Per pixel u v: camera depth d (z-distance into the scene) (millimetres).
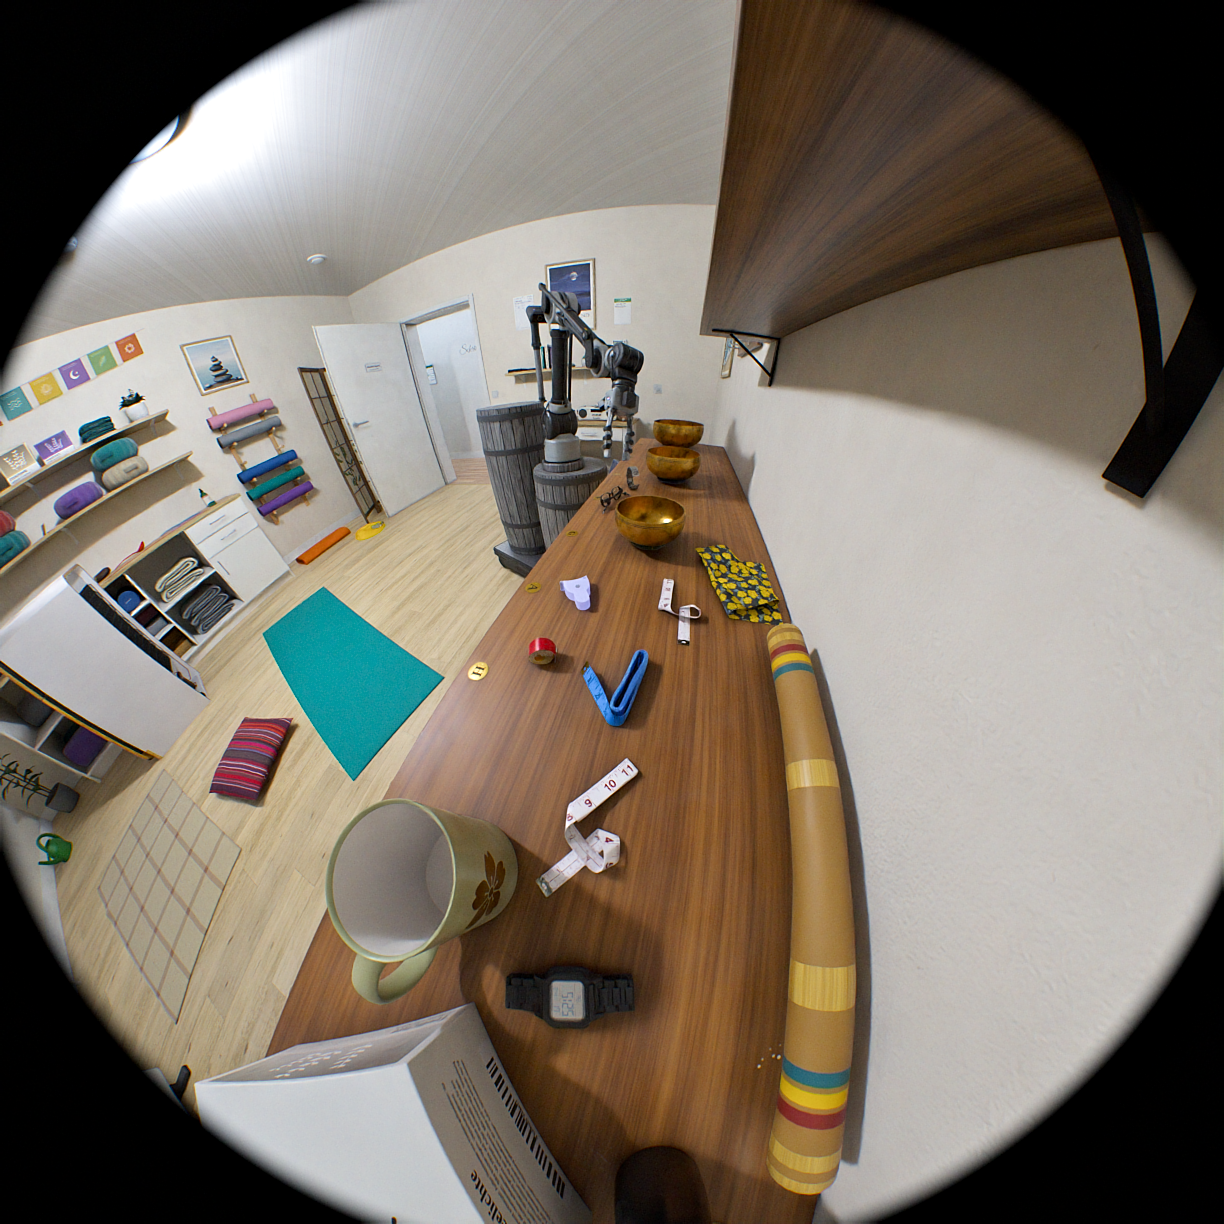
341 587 1739
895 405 201
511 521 1527
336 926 80
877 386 225
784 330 444
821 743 219
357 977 71
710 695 334
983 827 85
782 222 114
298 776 791
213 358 841
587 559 547
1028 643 87
